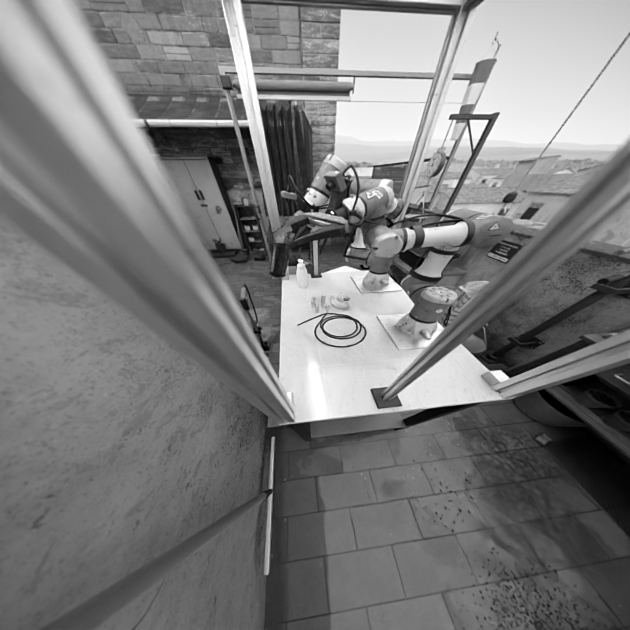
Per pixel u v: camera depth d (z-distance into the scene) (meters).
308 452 1.049
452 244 0.416
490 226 0.368
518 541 0.786
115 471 0.244
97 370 0.237
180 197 3.091
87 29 2.082
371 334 0.660
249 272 3.059
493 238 0.383
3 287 0.170
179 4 2.023
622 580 0.708
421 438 1.098
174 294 0.087
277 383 0.268
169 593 0.302
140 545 0.265
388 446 1.068
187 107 2.300
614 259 0.949
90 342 0.233
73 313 0.219
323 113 2.601
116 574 0.231
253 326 1.298
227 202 3.385
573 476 0.949
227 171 3.207
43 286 0.197
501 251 1.457
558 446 1.044
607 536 0.794
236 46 0.454
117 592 0.180
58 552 0.185
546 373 0.379
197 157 2.714
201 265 0.100
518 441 1.081
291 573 0.728
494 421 1.170
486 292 0.170
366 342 0.628
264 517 0.783
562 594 0.686
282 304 0.822
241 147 1.633
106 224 0.061
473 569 0.732
